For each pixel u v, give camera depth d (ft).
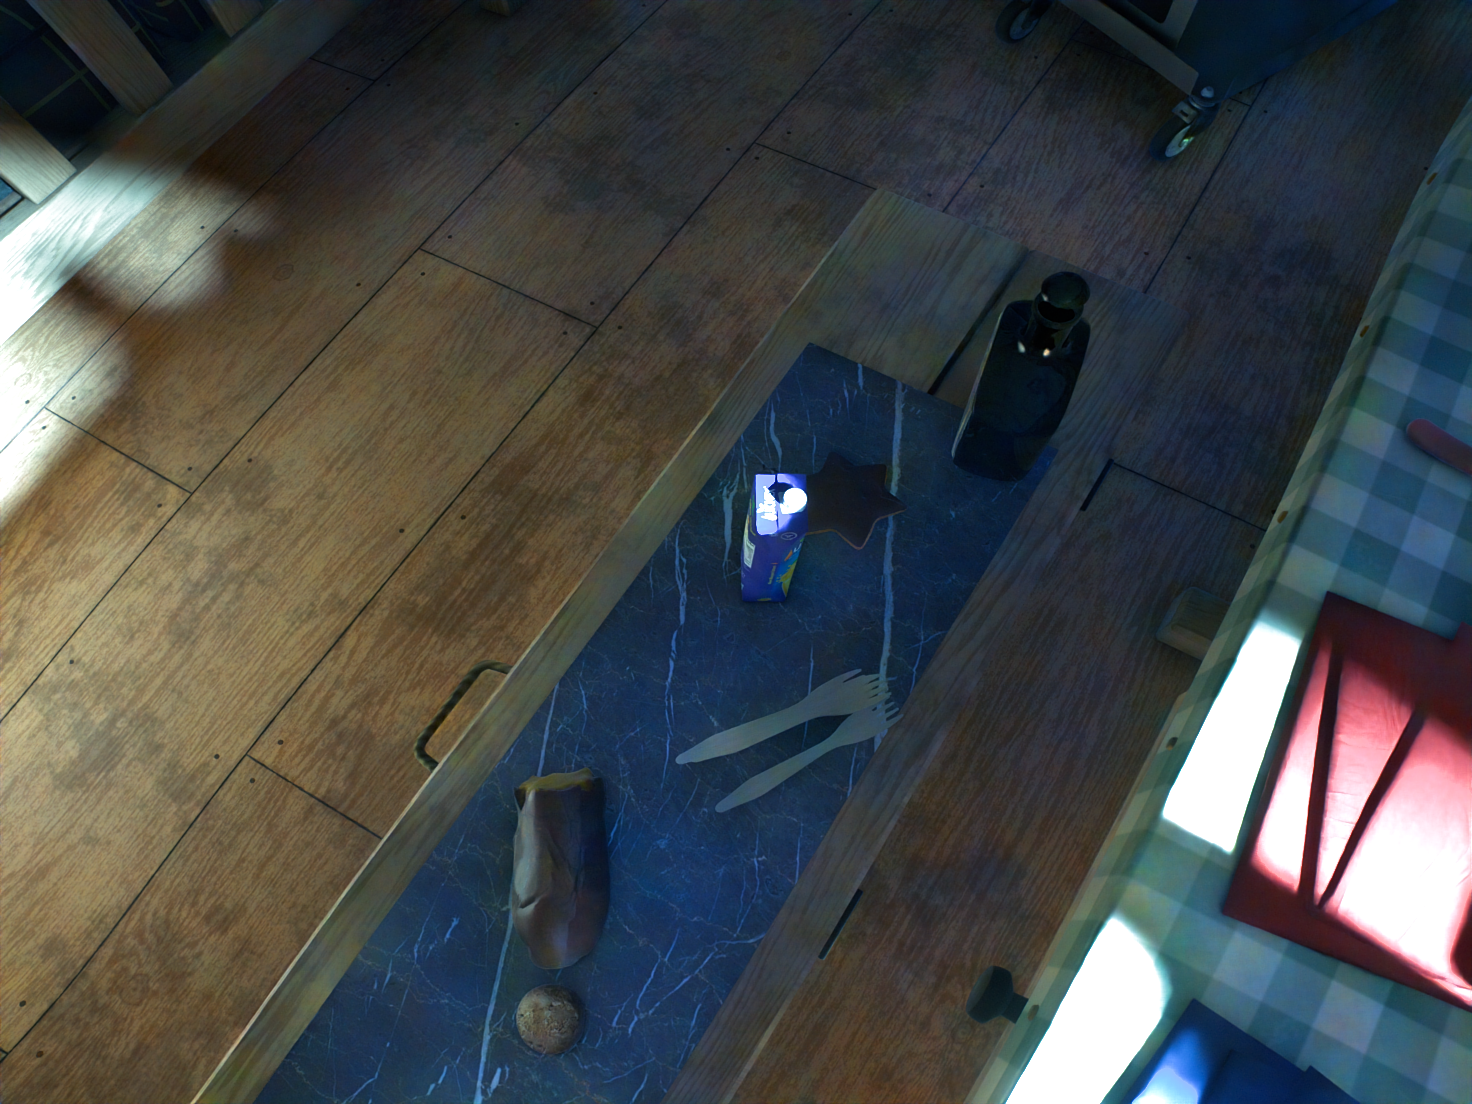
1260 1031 1.341
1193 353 4.593
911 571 2.653
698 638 2.599
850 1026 3.586
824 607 2.622
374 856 2.417
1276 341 4.611
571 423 4.537
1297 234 4.846
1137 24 4.795
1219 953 1.383
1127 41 4.776
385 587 4.262
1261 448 4.404
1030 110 5.175
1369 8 4.757
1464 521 1.616
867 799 2.438
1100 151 5.060
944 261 3.025
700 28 5.464
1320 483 1.647
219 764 3.995
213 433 4.567
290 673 4.130
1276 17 4.877
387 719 4.048
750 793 2.440
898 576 2.649
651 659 2.581
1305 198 4.934
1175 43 4.685
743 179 5.036
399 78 5.391
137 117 4.026
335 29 4.616
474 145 5.174
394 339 4.729
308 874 3.828
